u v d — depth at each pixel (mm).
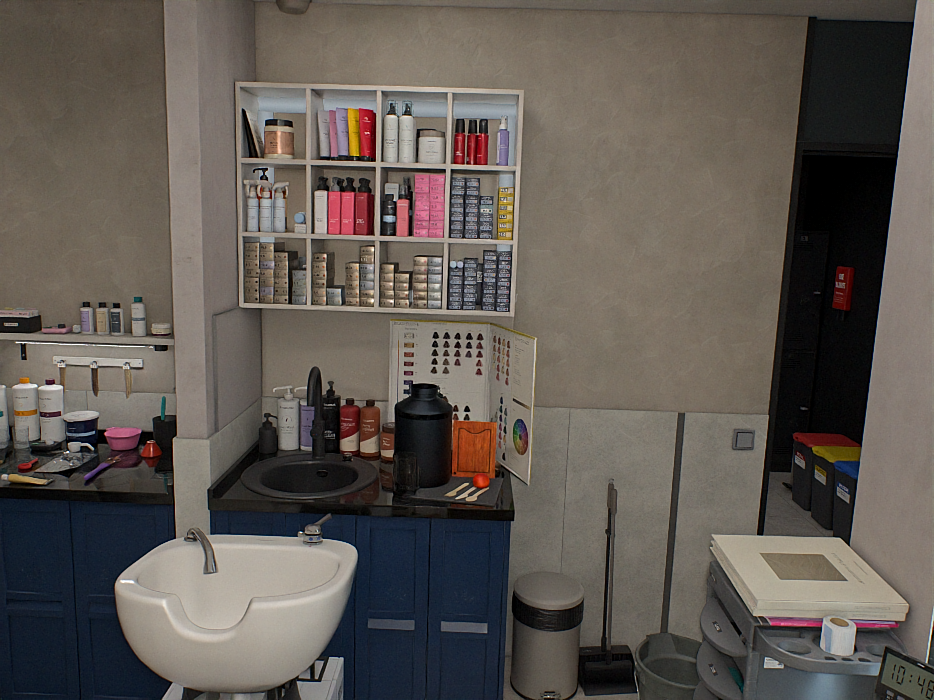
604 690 2956
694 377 2977
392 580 2478
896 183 1859
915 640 1717
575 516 3072
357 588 2478
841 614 1736
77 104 2857
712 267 2904
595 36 2776
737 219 2873
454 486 2586
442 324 2916
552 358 2977
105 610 2548
